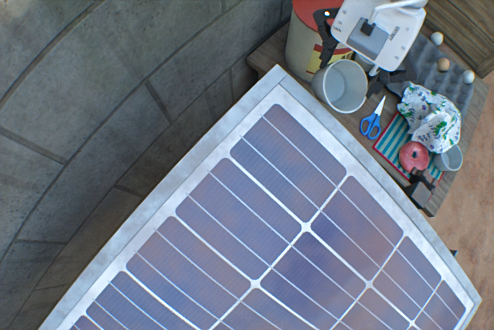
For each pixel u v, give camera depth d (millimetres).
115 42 360
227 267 373
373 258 405
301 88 408
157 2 365
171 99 609
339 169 408
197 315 360
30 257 501
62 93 339
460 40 722
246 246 379
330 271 393
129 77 444
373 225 409
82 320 332
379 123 698
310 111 406
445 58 685
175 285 360
